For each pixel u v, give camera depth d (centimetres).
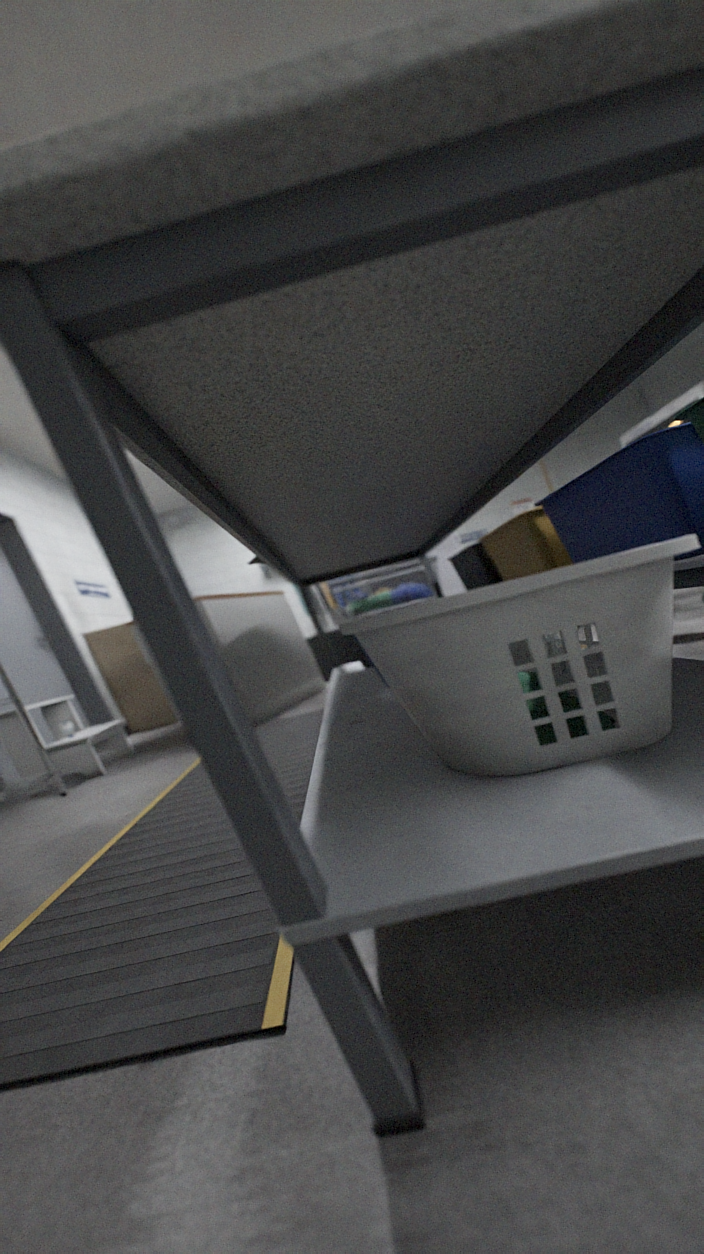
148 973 52.0
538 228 32.5
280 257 25.5
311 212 25.1
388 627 39.6
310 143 23.1
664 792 33.5
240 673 203.8
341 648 312.9
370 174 24.8
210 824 94.0
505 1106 30.2
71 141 21.5
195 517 471.6
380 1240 25.3
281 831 28.3
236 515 75.8
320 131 22.6
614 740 41.5
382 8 122.7
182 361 37.2
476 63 21.4
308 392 46.8
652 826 29.8
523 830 33.2
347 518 106.8
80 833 111.2
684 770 36.0
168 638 27.1
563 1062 32.0
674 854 27.7
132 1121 35.6
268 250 25.3
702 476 70.9
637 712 40.7
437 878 30.0
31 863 98.9
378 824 39.9
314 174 24.7
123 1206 30.0
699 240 38.3
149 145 21.5
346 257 26.6
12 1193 32.5
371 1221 26.2
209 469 59.7
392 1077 30.0
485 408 62.4
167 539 474.5
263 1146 31.5
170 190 23.7
